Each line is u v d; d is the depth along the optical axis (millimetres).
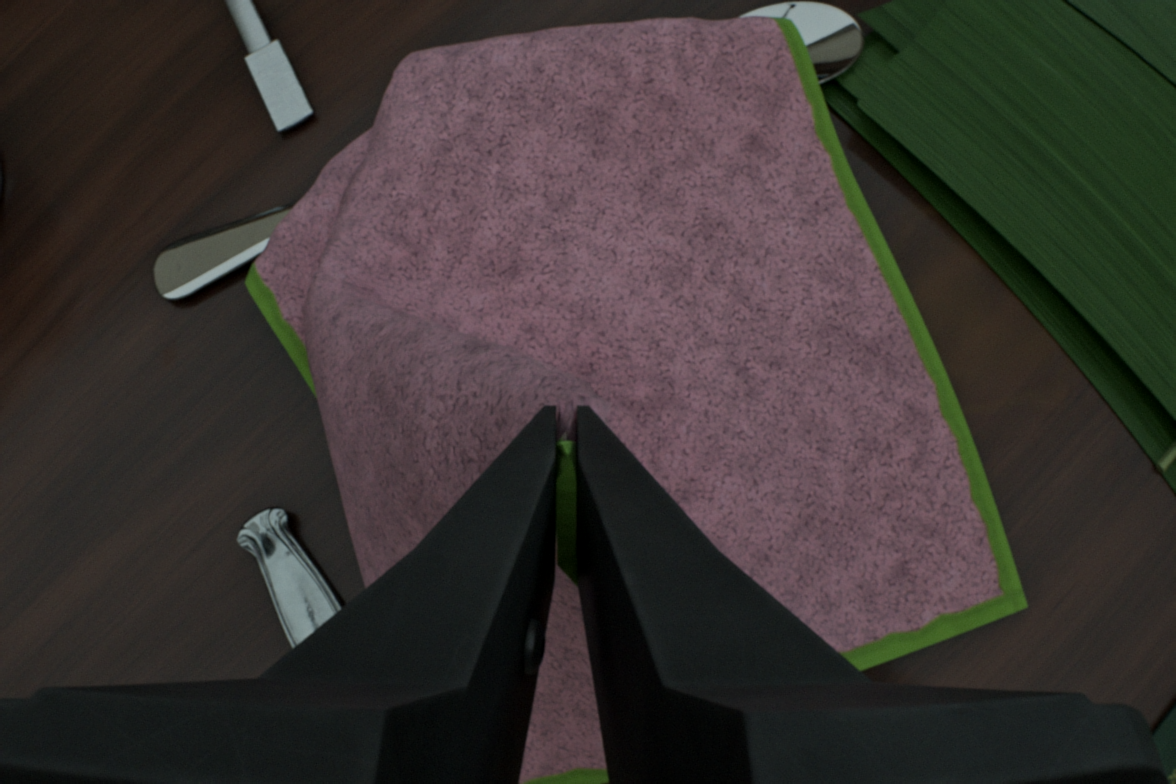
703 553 91
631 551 91
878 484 213
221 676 234
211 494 243
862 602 207
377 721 53
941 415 214
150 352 255
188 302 256
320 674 75
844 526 212
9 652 245
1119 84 213
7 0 298
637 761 87
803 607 202
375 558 192
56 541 249
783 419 219
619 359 223
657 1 250
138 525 245
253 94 266
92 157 272
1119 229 207
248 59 262
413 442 162
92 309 261
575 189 233
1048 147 214
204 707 53
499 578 88
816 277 225
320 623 228
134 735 52
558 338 226
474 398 147
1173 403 197
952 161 217
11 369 263
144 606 241
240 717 53
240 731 52
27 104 283
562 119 233
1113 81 213
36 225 271
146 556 243
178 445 248
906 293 220
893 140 230
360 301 205
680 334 225
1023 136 215
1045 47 218
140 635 240
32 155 278
